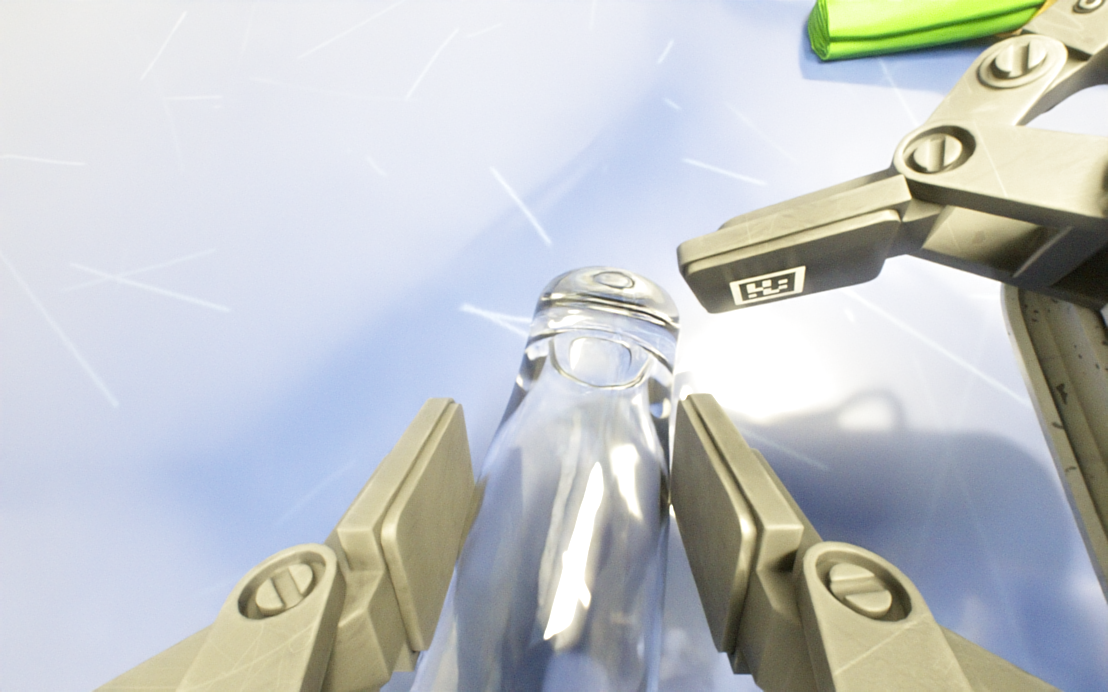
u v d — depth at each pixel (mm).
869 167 231
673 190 234
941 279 210
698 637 171
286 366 216
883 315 206
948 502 181
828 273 87
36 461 209
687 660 169
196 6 301
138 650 181
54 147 269
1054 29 69
